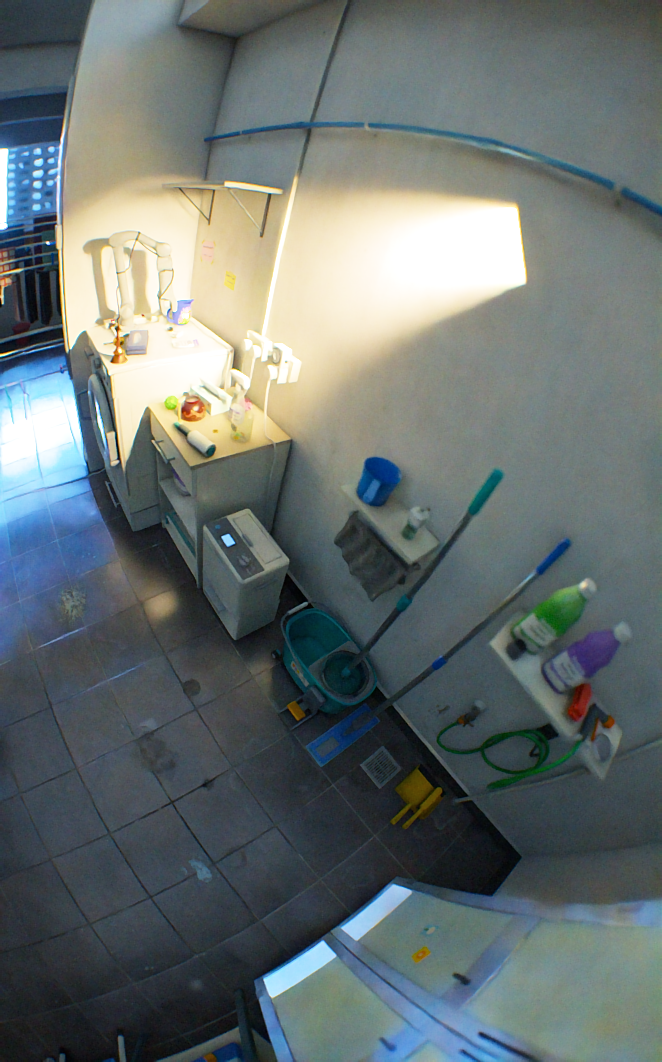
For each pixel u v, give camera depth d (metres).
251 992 0.714
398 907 0.866
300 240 1.020
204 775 1.297
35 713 1.239
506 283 0.629
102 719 1.325
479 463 0.886
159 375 1.391
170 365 1.389
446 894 0.774
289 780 1.361
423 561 1.167
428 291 0.788
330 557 1.579
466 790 1.350
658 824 0.610
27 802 0.991
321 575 1.687
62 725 1.250
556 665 0.750
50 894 0.779
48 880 0.815
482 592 1.016
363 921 0.884
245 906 0.974
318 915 0.993
